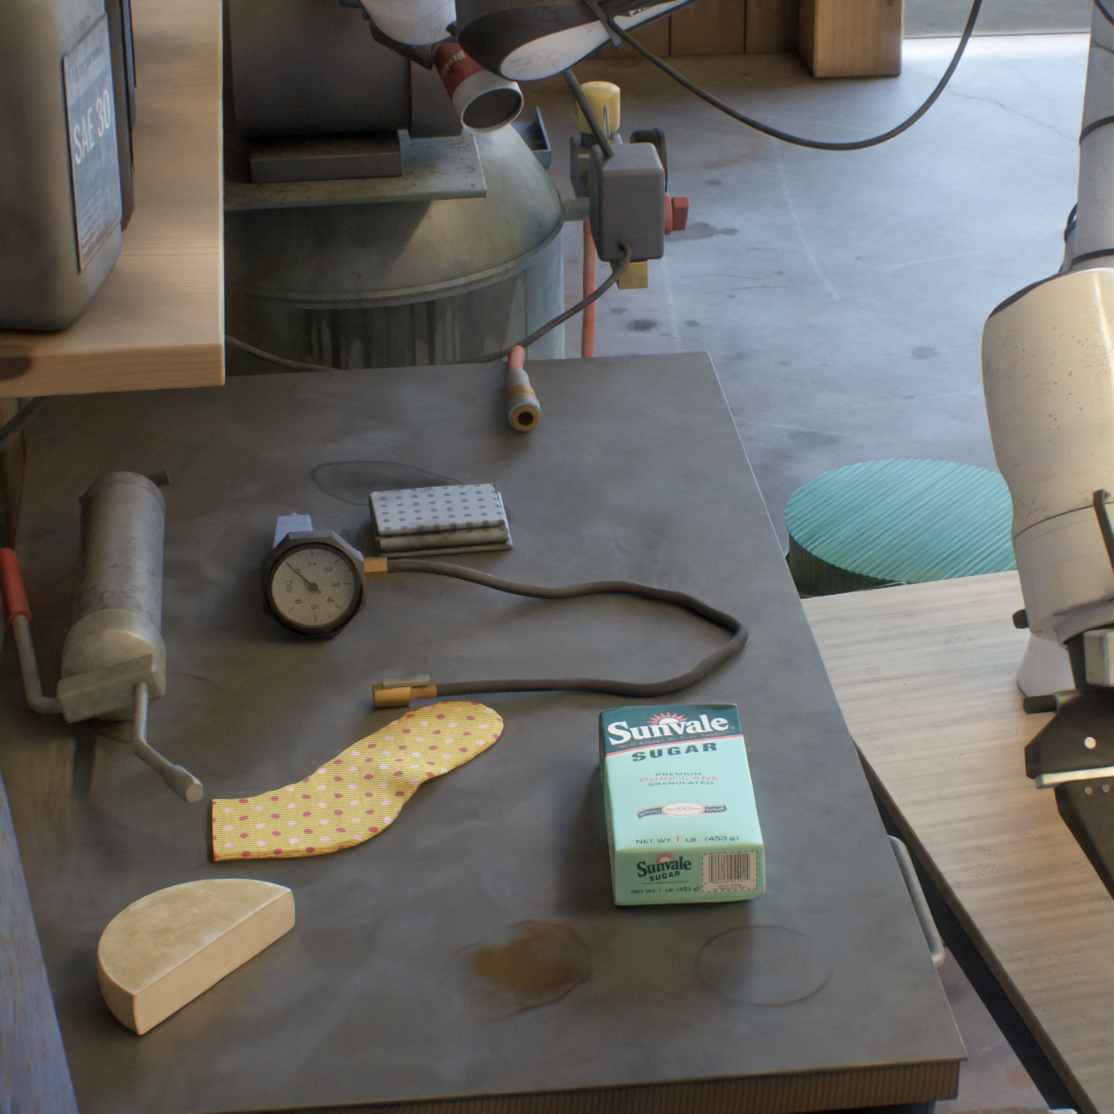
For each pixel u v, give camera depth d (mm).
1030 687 2300
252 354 2478
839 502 3456
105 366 1483
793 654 2046
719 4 5949
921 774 2206
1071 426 1434
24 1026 1397
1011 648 2373
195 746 1945
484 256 2631
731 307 4832
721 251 5049
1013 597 2449
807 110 5692
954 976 3190
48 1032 1473
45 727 1968
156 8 1990
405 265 2596
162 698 2001
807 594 3389
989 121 5632
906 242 5080
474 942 1745
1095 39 2070
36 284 1476
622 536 2205
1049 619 1434
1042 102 5730
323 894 1791
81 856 1829
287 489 2281
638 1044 1656
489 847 1836
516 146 2722
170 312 1521
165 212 1648
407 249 2598
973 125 5612
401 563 2094
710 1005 1688
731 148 5505
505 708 1985
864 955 1729
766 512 2238
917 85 5822
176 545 2200
